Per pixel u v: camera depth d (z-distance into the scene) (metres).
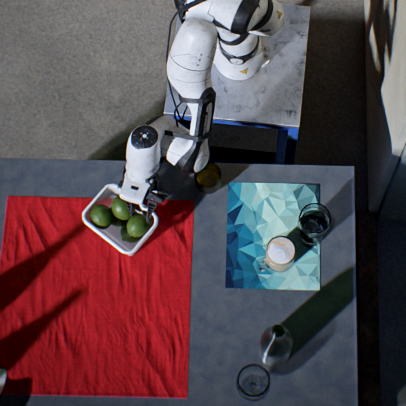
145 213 3.220
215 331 3.170
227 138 3.852
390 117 3.534
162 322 3.178
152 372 3.126
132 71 4.294
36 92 4.260
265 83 3.445
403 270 4.010
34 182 3.332
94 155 4.167
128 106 4.240
